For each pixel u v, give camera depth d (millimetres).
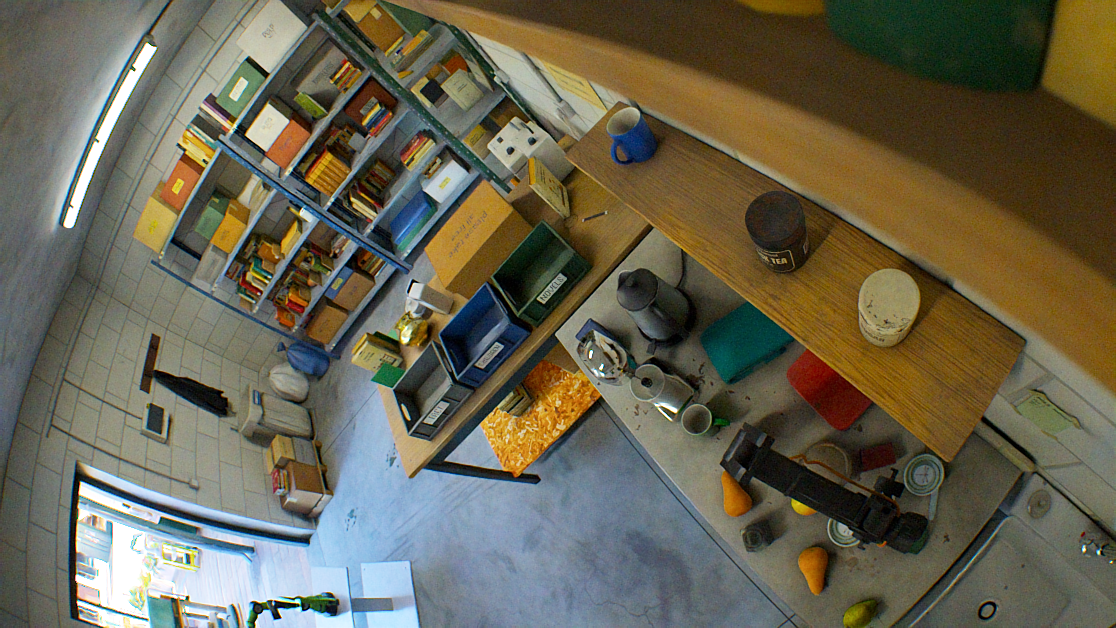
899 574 658
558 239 1710
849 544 740
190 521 1754
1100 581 360
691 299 1269
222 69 2291
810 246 671
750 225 618
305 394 3558
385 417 2912
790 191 738
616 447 2050
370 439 2872
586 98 1328
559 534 1917
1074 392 383
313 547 2565
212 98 2193
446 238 1799
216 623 2297
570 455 2134
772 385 1047
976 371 453
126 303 2301
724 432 1041
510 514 2088
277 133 2531
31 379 959
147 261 2369
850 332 574
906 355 517
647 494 1854
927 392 477
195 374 2690
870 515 520
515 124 2258
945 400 459
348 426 3069
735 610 1388
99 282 2035
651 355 1252
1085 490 457
